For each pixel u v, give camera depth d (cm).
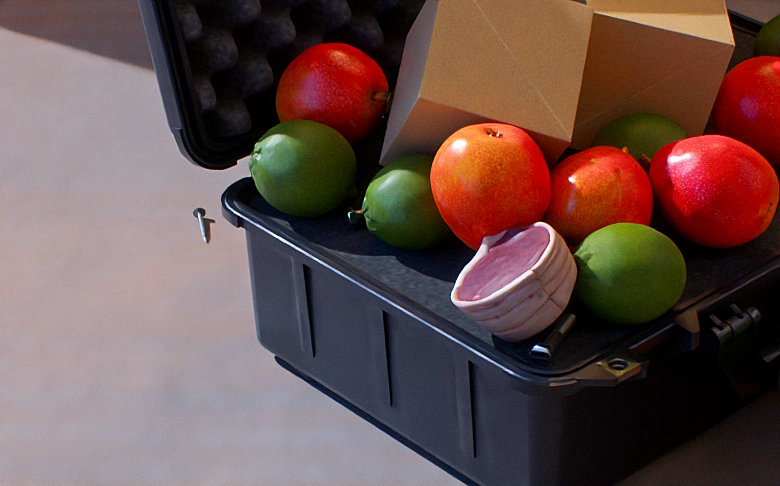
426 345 136.3
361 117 145.4
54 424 147.7
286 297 147.2
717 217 135.3
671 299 130.6
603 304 130.1
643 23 142.2
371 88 145.0
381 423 146.2
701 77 144.0
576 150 151.5
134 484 141.7
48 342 156.3
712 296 134.3
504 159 132.1
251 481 141.4
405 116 138.4
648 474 140.2
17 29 200.4
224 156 149.2
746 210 135.2
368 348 141.7
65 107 186.8
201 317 158.1
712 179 135.0
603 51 143.4
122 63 193.5
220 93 150.8
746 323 134.3
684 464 140.9
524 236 131.3
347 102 144.8
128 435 146.3
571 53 138.8
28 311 159.8
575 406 130.8
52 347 155.7
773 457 141.1
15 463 144.2
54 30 199.8
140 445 145.3
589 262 130.1
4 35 199.4
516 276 128.6
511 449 133.7
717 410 141.9
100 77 191.4
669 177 136.7
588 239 131.1
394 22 158.7
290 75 147.1
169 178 175.6
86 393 150.7
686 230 137.2
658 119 142.4
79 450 145.1
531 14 139.2
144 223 169.8
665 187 137.0
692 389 138.7
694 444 142.6
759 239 140.6
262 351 154.1
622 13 142.8
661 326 131.7
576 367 128.2
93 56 194.9
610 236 130.3
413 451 143.4
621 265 129.1
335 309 142.9
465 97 135.9
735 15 166.8
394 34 158.8
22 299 161.3
